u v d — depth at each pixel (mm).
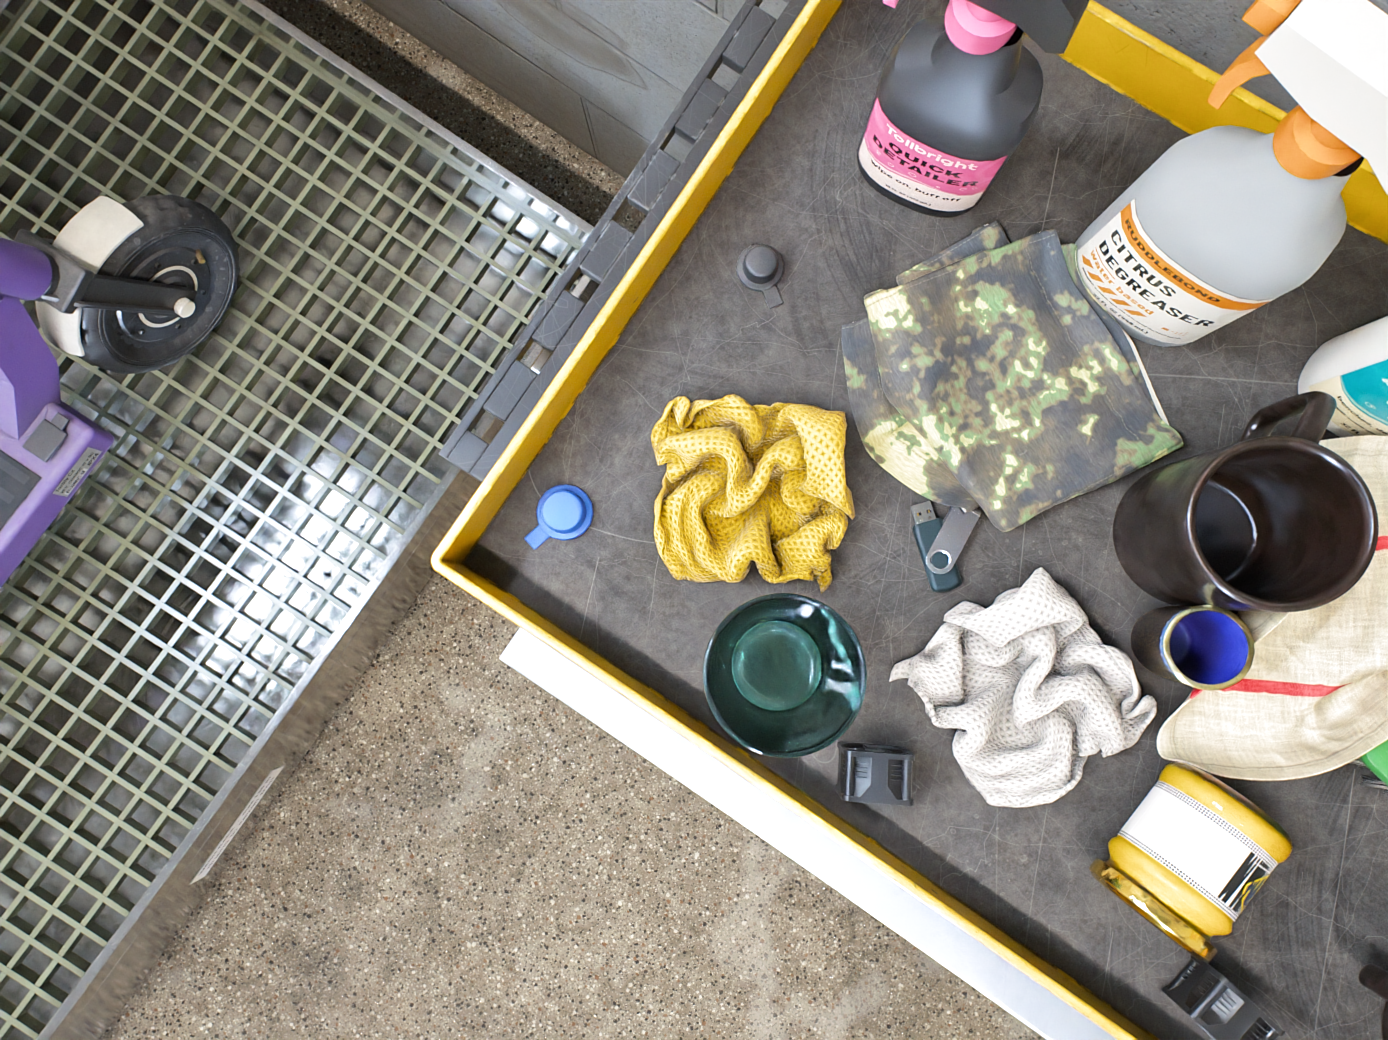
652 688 689
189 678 1377
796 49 688
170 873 1330
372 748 1580
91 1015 1413
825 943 1550
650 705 639
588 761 1574
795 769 684
